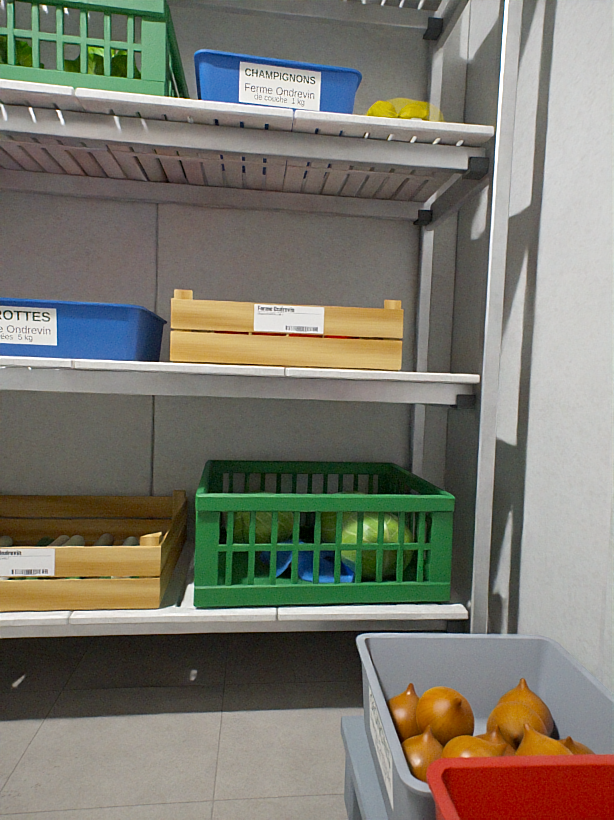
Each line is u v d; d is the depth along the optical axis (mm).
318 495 991
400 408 1443
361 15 1293
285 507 981
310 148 986
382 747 662
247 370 947
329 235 1399
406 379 978
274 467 1365
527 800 494
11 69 920
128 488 1380
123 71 985
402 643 824
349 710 1046
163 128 958
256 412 1403
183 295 966
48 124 938
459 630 1056
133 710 1025
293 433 1417
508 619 1102
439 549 1033
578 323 895
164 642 1281
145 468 1382
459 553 1361
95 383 968
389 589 1021
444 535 1033
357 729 811
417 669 826
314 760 909
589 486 853
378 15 1297
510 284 1134
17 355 951
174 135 960
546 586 967
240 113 925
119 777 860
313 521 1435
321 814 801
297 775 874
